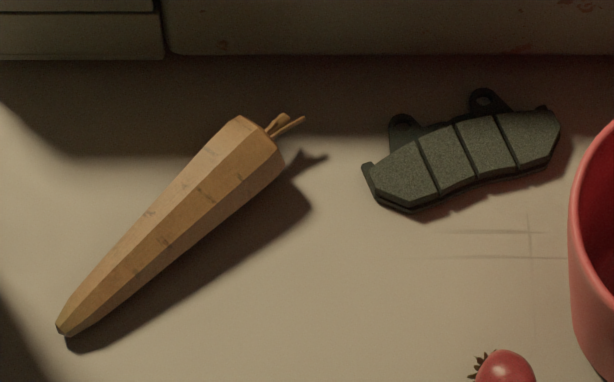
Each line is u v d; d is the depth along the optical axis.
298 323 0.692
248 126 0.699
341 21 0.707
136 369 0.682
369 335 0.690
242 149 0.694
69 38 0.718
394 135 0.728
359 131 0.734
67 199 0.717
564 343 0.689
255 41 0.721
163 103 0.740
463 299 0.697
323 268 0.703
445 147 0.718
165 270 0.702
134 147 0.729
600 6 0.698
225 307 0.695
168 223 0.685
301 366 0.683
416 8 0.699
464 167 0.714
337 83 0.745
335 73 0.748
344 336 0.689
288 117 0.714
